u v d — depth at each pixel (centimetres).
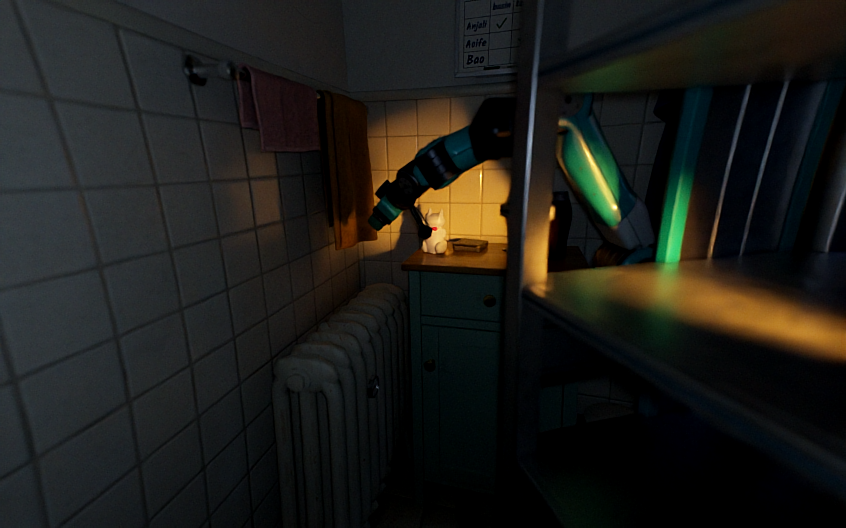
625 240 75.5
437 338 113.5
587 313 42.8
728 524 50.9
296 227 105.4
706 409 30.3
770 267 58.5
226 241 81.8
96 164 59.0
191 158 73.3
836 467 24.4
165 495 73.5
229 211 82.2
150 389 68.4
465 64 120.6
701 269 58.0
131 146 63.4
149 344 67.5
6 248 51.0
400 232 140.2
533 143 47.6
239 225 85.1
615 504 52.2
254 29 88.6
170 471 73.8
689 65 39.8
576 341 66.3
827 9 27.3
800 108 61.2
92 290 59.1
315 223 114.7
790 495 55.5
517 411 56.9
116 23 61.4
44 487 56.9
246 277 87.9
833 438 25.8
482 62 119.3
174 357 72.1
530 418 57.8
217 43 77.9
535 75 45.7
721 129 58.5
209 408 80.7
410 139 131.0
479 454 120.4
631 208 73.9
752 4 26.0
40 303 54.0
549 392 108.9
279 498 106.7
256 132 89.3
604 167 72.4
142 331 66.2
